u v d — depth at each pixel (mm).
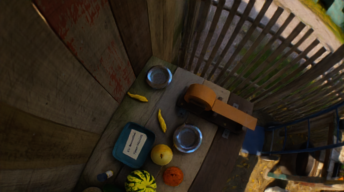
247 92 1511
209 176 486
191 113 582
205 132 552
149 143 536
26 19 125
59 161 329
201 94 470
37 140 230
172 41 938
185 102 581
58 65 233
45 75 210
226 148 525
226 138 538
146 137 542
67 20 204
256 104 1239
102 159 510
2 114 130
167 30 742
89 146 491
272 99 988
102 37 323
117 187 439
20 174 176
